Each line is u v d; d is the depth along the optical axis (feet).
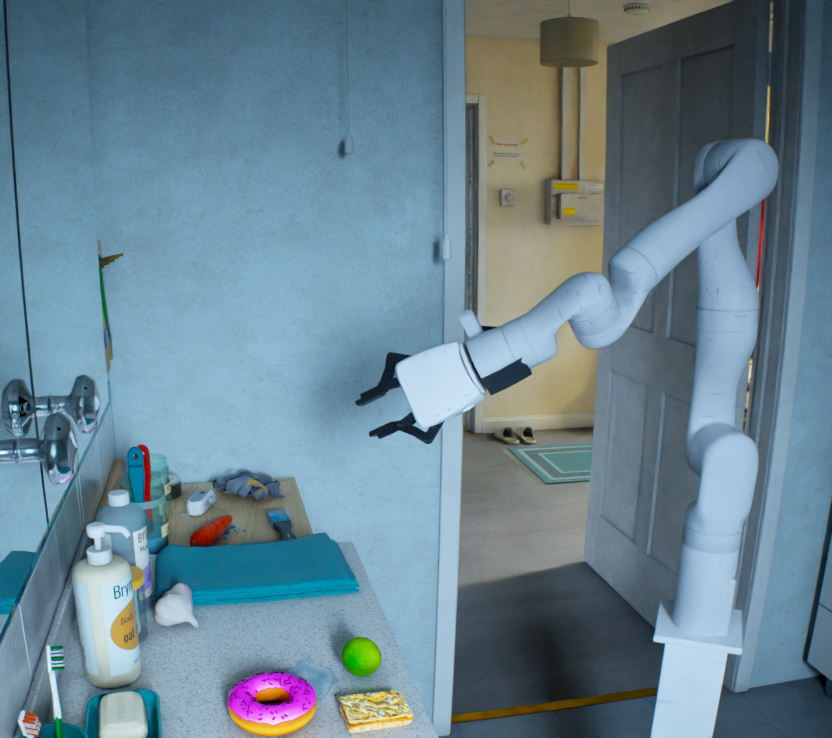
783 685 7.830
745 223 7.033
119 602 3.304
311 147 6.015
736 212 3.508
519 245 16.364
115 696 3.118
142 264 6.093
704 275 3.770
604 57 15.558
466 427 17.717
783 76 6.425
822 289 6.802
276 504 5.955
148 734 3.045
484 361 3.614
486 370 3.622
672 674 4.210
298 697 3.111
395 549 6.934
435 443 6.732
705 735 4.201
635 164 9.007
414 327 6.462
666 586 8.816
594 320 3.456
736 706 7.561
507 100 15.581
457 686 8.248
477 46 15.245
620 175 9.363
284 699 3.215
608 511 10.300
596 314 3.436
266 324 6.321
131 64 5.708
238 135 5.932
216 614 4.019
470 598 10.122
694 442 4.016
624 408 9.742
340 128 6.003
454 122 6.040
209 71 5.786
